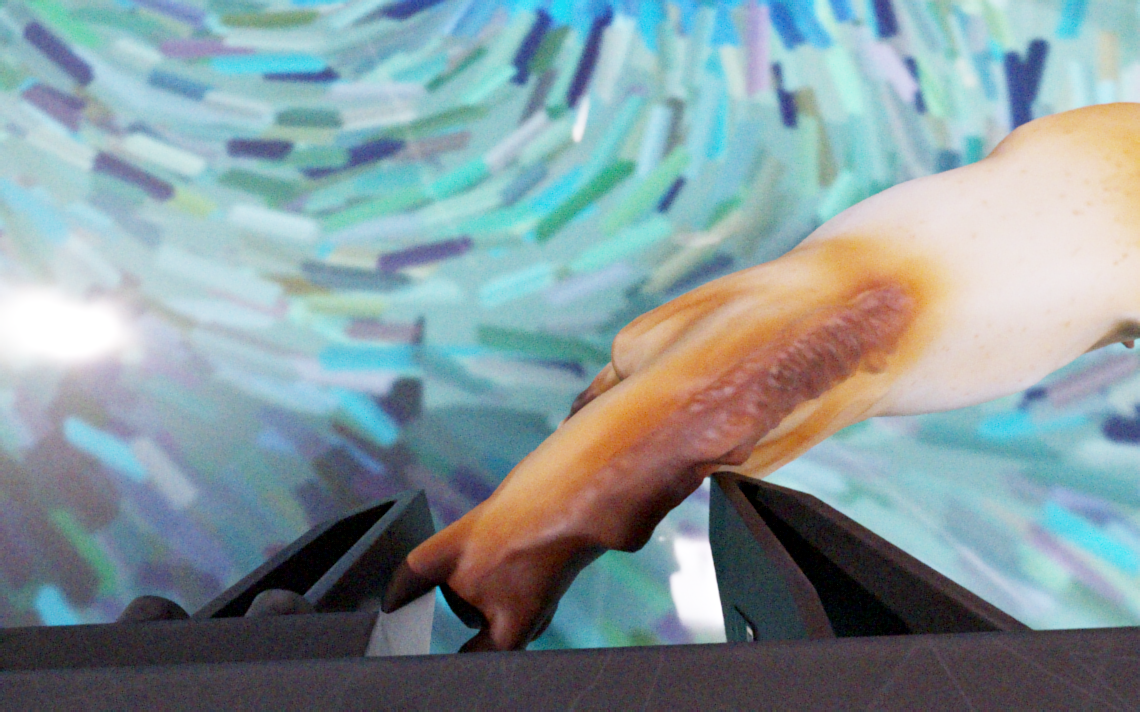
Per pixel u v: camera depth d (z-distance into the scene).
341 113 0.262
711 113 0.256
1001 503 0.216
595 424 0.079
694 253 0.242
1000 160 0.117
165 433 0.232
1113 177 0.107
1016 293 0.109
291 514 0.223
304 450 0.229
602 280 0.241
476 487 0.223
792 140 0.252
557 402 0.230
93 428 0.233
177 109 0.265
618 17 0.269
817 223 0.243
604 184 0.250
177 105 0.266
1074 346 0.115
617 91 0.260
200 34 0.274
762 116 0.255
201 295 0.245
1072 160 0.110
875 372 0.101
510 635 0.073
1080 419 0.222
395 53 0.269
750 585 0.071
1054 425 0.222
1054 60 0.257
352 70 0.267
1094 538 0.212
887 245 0.113
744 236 0.243
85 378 0.238
